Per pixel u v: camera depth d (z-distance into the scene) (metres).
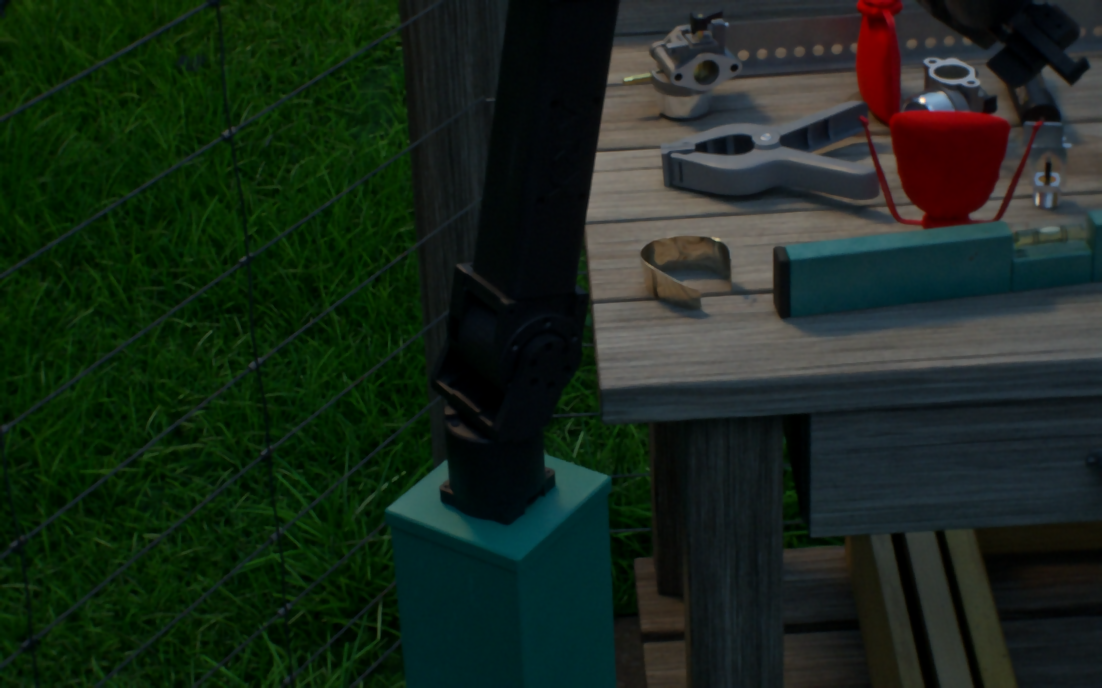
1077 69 1.658
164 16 4.291
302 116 3.900
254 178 3.794
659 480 2.396
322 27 4.180
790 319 1.818
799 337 1.796
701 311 1.834
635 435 3.103
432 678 1.648
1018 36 1.692
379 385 3.270
